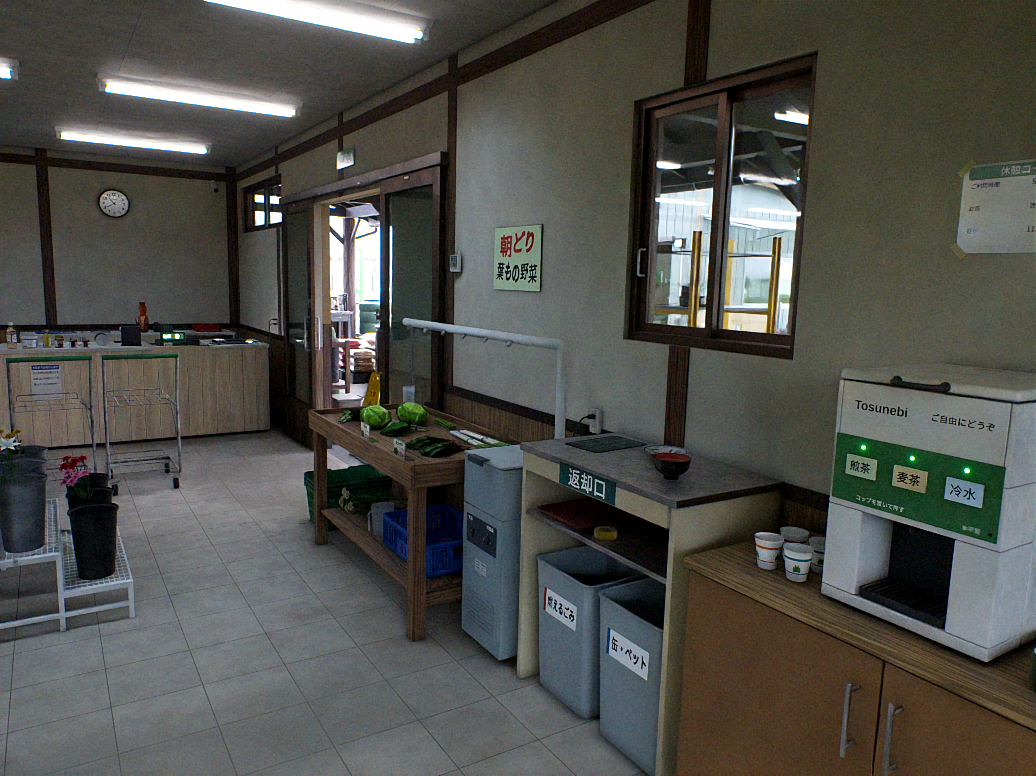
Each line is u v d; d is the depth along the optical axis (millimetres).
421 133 4386
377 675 2878
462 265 4045
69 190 7744
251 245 8110
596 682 2618
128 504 4881
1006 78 1738
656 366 2792
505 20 3445
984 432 1428
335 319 13517
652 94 2733
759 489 2262
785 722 1765
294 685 2793
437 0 3219
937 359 1907
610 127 2942
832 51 2110
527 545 2809
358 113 5222
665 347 2746
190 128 6282
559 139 3233
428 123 4301
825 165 2148
